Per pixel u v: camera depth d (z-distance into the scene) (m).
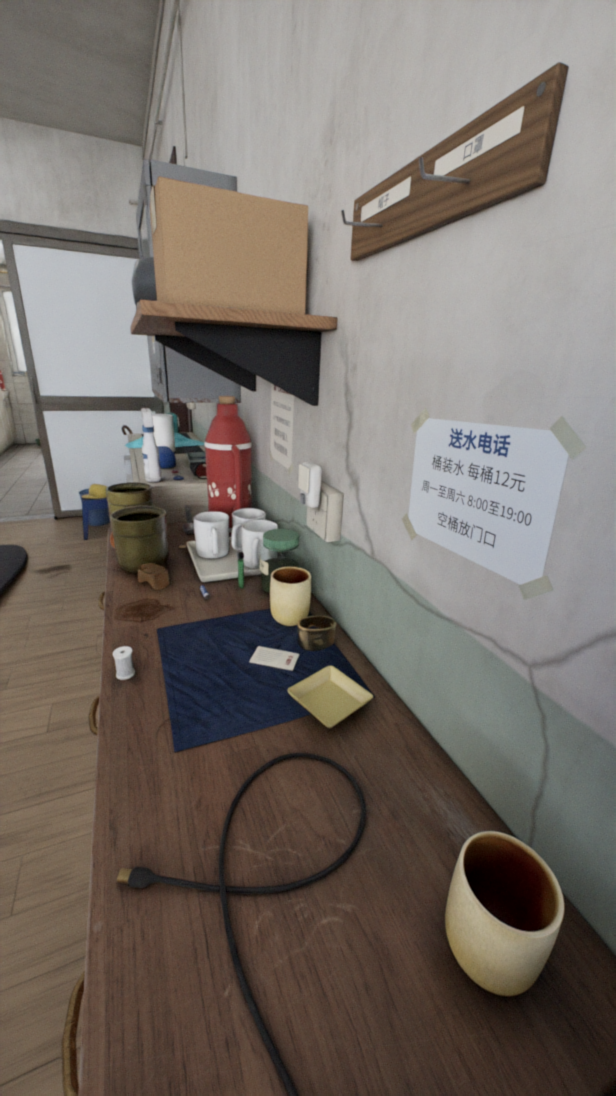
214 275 0.654
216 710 0.577
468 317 0.423
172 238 0.617
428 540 0.519
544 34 0.324
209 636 0.733
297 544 0.851
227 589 0.890
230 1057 0.289
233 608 0.822
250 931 0.354
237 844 0.418
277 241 0.672
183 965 0.333
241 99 0.974
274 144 0.826
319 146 0.663
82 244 3.073
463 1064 0.290
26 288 3.054
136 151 3.042
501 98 0.363
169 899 0.373
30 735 1.562
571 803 0.374
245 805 0.455
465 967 0.320
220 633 0.742
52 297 3.127
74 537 3.303
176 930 0.353
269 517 1.126
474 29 0.380
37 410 3.328
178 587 0.890
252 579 0.936
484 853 0.352
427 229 0.452
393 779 0.491
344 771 0.492
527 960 0.290
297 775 0.491
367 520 0.651
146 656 0.679
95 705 0.727
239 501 1.088
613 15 0.281
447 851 0.419
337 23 0.580
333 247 0.657
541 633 0.384
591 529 0.331
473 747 0.484
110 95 2.468
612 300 0.300
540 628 0.384
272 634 0.745
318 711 0.574
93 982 0.322
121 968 0.330
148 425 1.203
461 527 0.463
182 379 1.184
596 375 0.315
